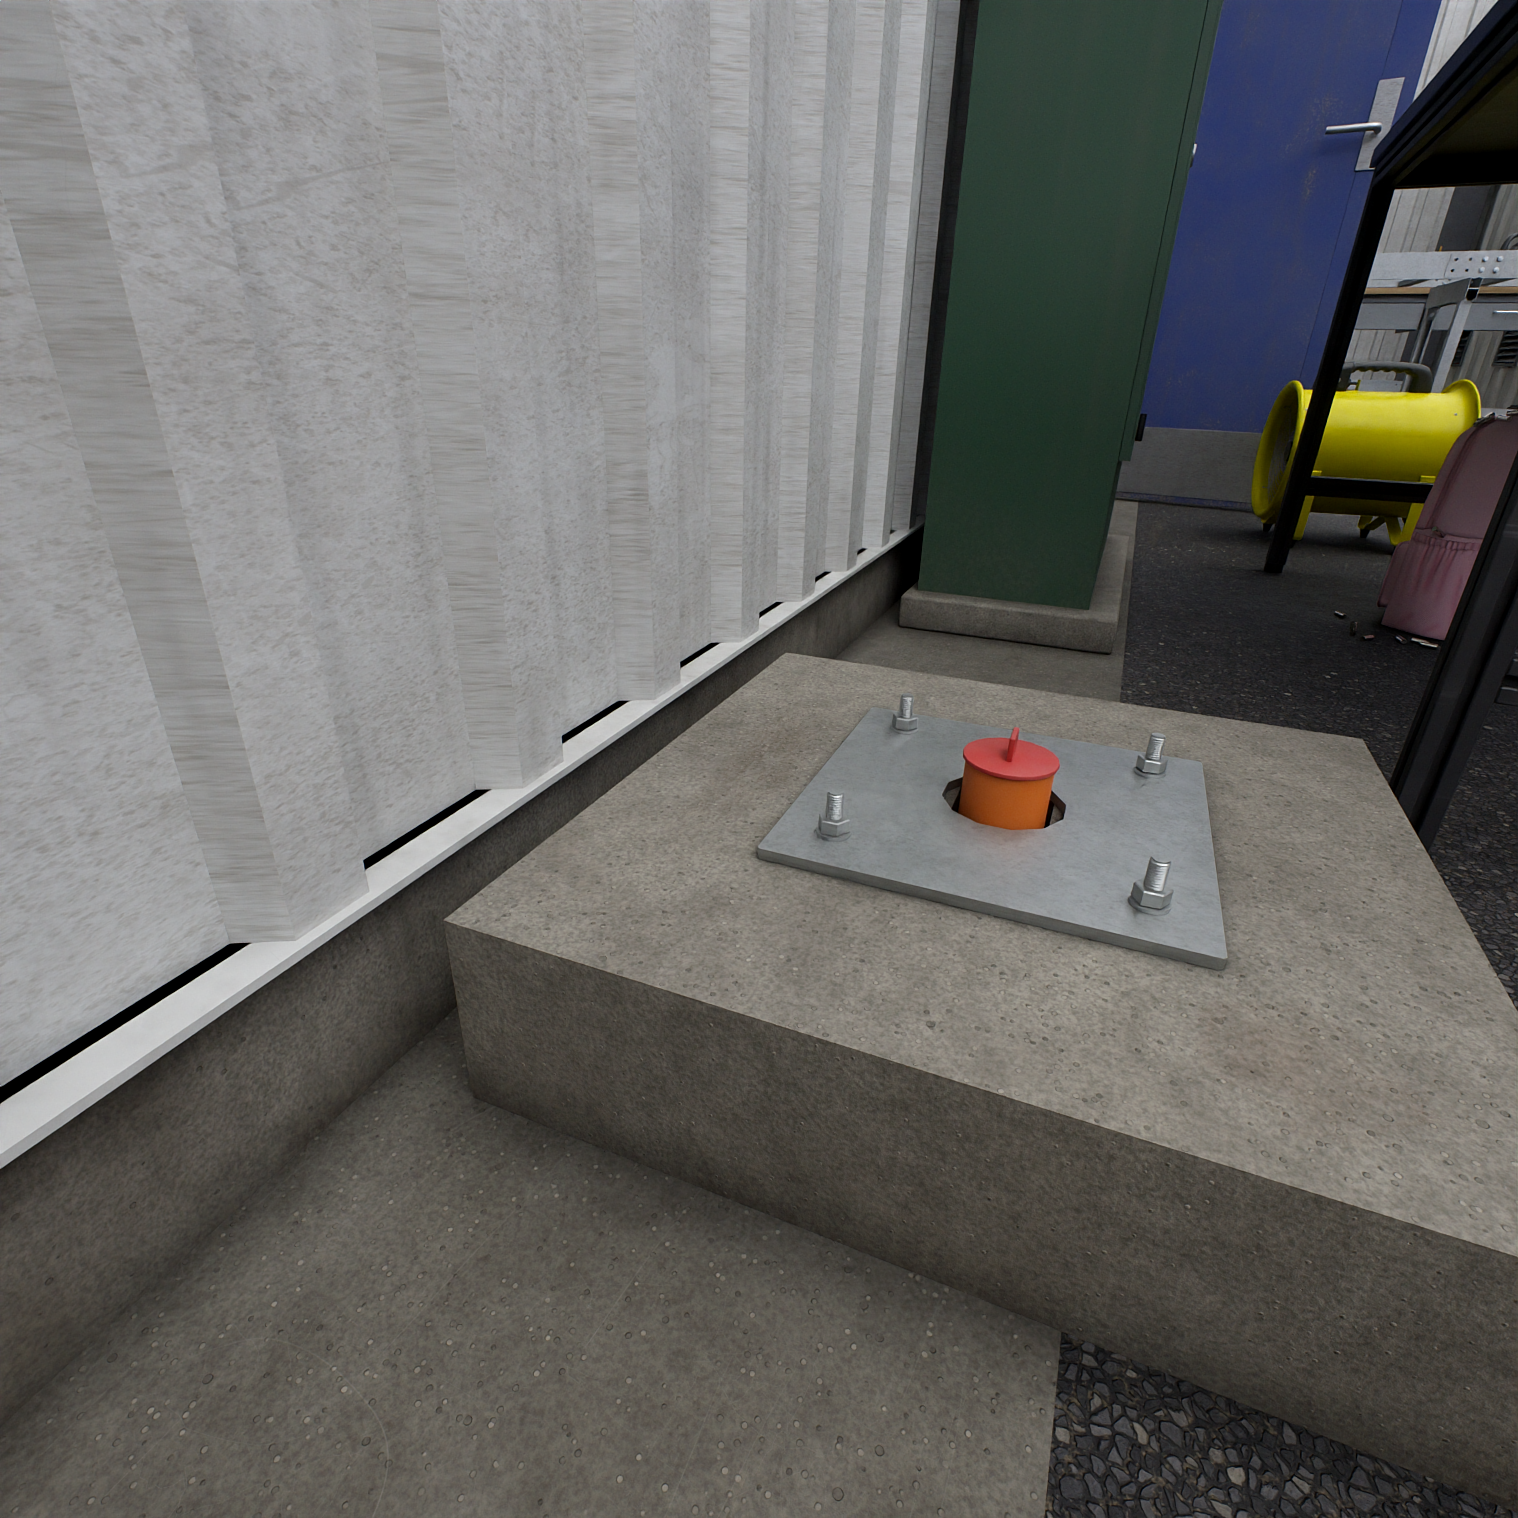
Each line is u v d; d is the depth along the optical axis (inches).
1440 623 60.53
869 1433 15.21
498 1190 19.48
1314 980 18.18
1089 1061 15.93
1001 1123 15.41
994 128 49.37
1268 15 96.70
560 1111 20.63
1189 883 20.92
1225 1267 14.72
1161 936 18.94
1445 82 48.11
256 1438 14.95
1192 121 45.92
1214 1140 14.36
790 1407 15.57
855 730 29.16
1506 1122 14.83
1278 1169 13.86
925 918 19.93
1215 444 113.94
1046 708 32.29
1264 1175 13.76
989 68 48.38
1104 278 50.12
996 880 20.86
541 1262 17.95
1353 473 87.37
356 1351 16.29
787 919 19.78
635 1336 16.64
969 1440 15.15
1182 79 45.36
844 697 32.91
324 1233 18.45
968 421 56.03
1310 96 97.20
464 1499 14.22
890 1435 15.19
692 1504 14.22
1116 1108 14.94
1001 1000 17.41
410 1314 16.93
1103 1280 15.93
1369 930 19.85
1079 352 52.07
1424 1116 14.91
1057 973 18.22
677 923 19.56
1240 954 18.94
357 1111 21.42
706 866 21.77
